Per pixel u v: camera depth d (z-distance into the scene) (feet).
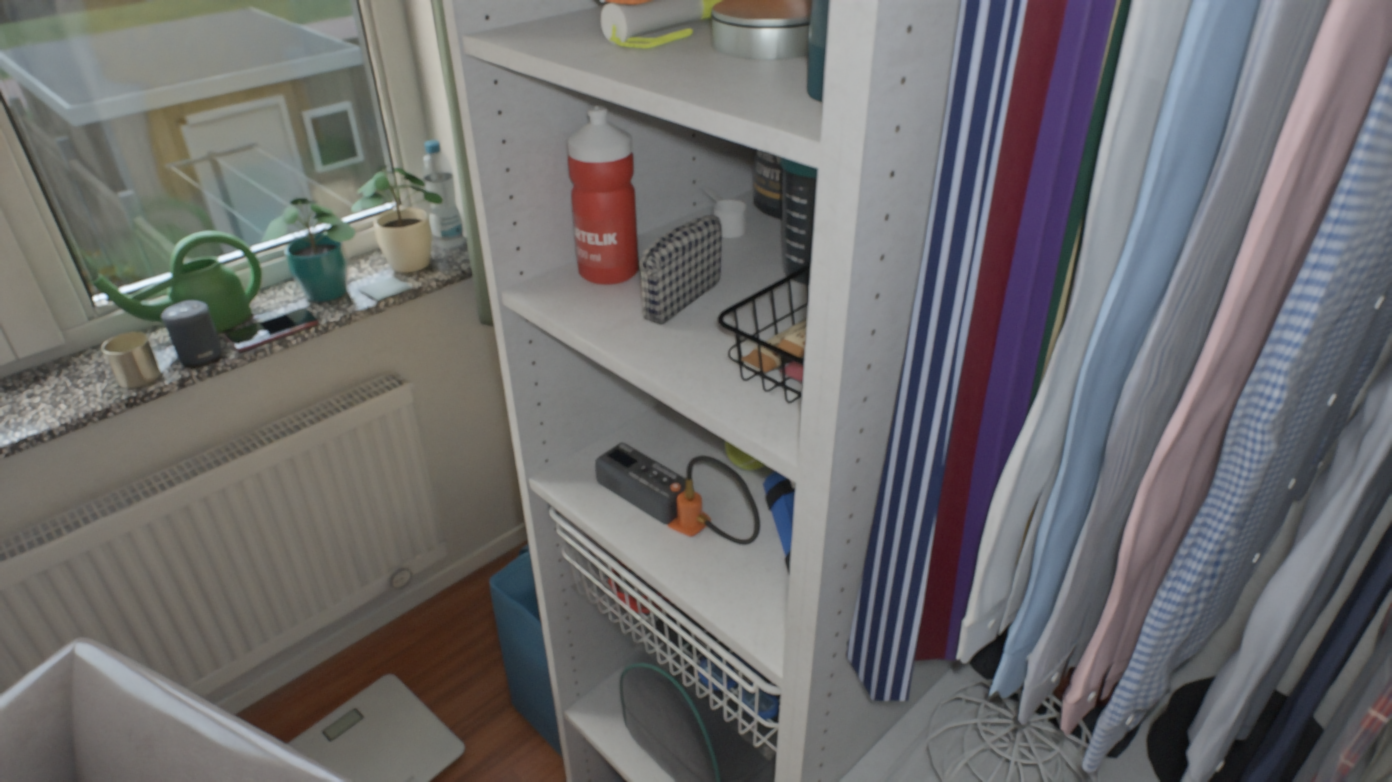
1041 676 2.302
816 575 2.710
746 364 3.033
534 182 3.406
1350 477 1.684
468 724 6.574
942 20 1.952
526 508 4.171
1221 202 1.679
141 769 3.806
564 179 3.498
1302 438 2.347
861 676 2.961
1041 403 2.096
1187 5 1.684
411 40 5.891
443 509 7.335
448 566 7.643
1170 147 1.674
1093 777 3.572
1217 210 1.685
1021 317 2.361
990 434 2.592
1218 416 2.026
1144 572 2.226
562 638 4.729
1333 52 1.421
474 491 7.491
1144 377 1.818
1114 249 1.979
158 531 5.367
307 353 5.931
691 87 2.420
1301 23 1.542
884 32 1.829
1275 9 1.450
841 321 2.203
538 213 3.479
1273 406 1.661
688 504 3.666
